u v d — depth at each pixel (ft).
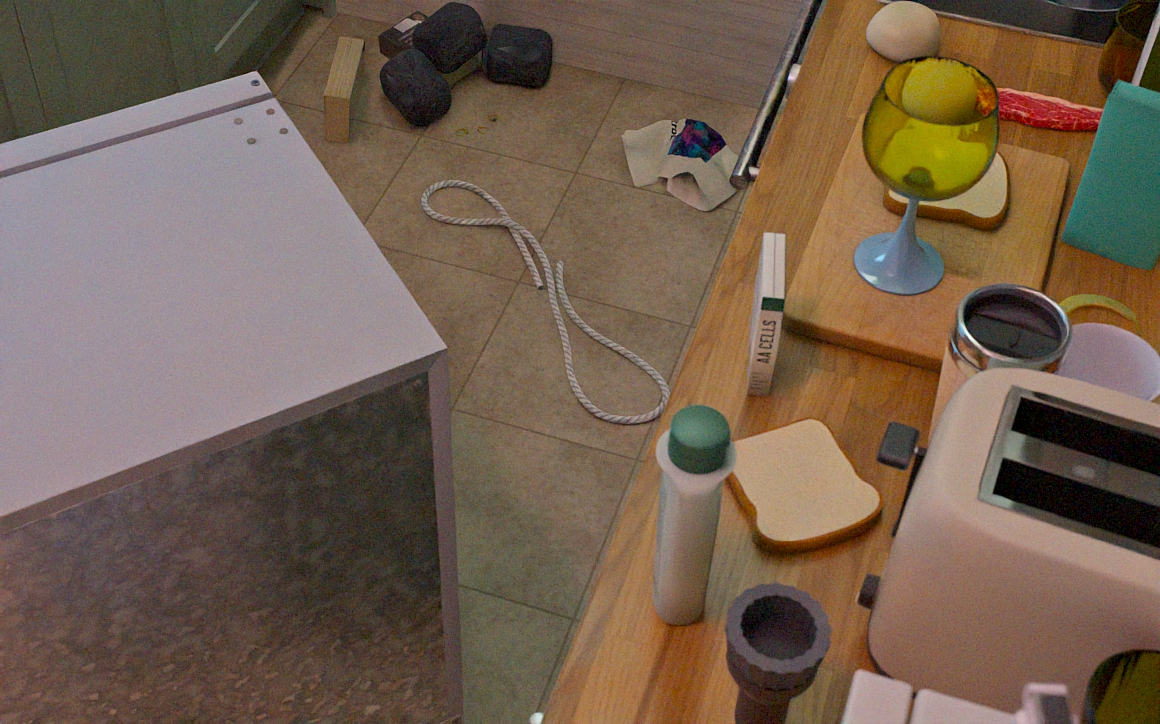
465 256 8.867
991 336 3.649
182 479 4.294
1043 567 3.085
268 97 5.304
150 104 5.222
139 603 4.543
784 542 3.783
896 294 4.375
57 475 4.133
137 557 4.408
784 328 4.351
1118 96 4.243
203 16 8.700
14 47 7.098
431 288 8.678
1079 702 3.287
